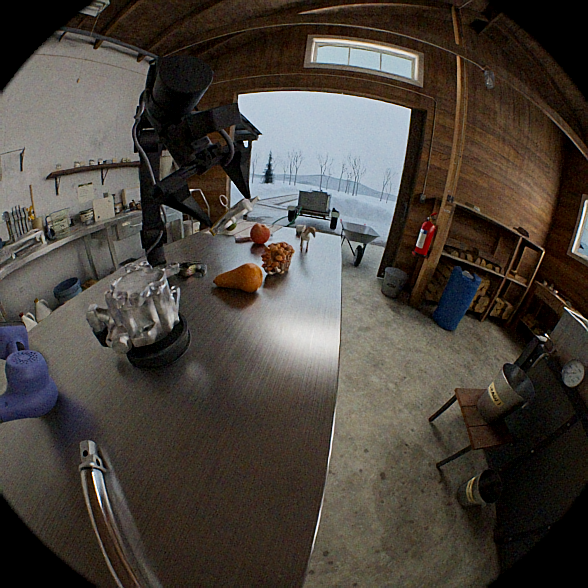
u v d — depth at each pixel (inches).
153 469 5.10
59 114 18.63
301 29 41.59
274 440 7.54
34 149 17.01
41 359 4.82
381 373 51.43
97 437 5.15
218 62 56.32
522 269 71.61
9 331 4.64
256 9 26.38
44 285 36.12
